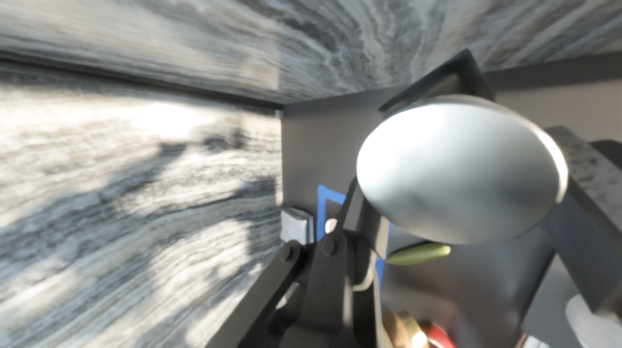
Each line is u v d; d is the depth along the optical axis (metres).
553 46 0.181
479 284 0.305
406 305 0.415
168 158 0.434
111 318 0.407
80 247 0.350
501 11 0.134
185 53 0.234
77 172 0.330
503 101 0.250
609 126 0.195
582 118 0.206
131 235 0.407
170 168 0.441
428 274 0.366
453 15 0.140
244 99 0.532
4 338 0.303
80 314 0.368
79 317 0.367
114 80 0.328
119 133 0.362
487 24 0.150
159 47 0.219
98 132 0.341
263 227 0.725
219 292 0.620
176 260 0.492
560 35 0.162
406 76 0.291
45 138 0.297
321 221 0.600
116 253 0.393
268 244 0.767
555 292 0.227
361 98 0.413
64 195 0.323
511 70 0.240
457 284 0.329
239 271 0.671
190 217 0.499
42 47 0.232
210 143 0.503
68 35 0.197
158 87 0.377
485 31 0.160
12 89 0.268
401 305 0.425
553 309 0.231
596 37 0.162
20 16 0.164
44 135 0.296
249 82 0.367
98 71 0.311
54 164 0.309
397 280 0.421
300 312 0.056
